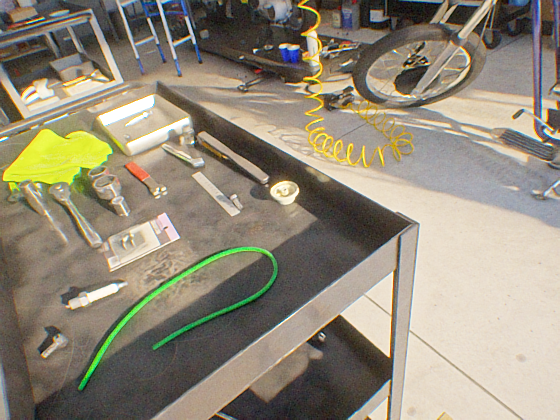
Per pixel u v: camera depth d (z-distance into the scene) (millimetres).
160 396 363
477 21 1544
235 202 564
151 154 744
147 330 424
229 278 464
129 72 3894
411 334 1220
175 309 441
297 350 727
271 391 674
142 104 908
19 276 528
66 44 5098
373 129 2246
